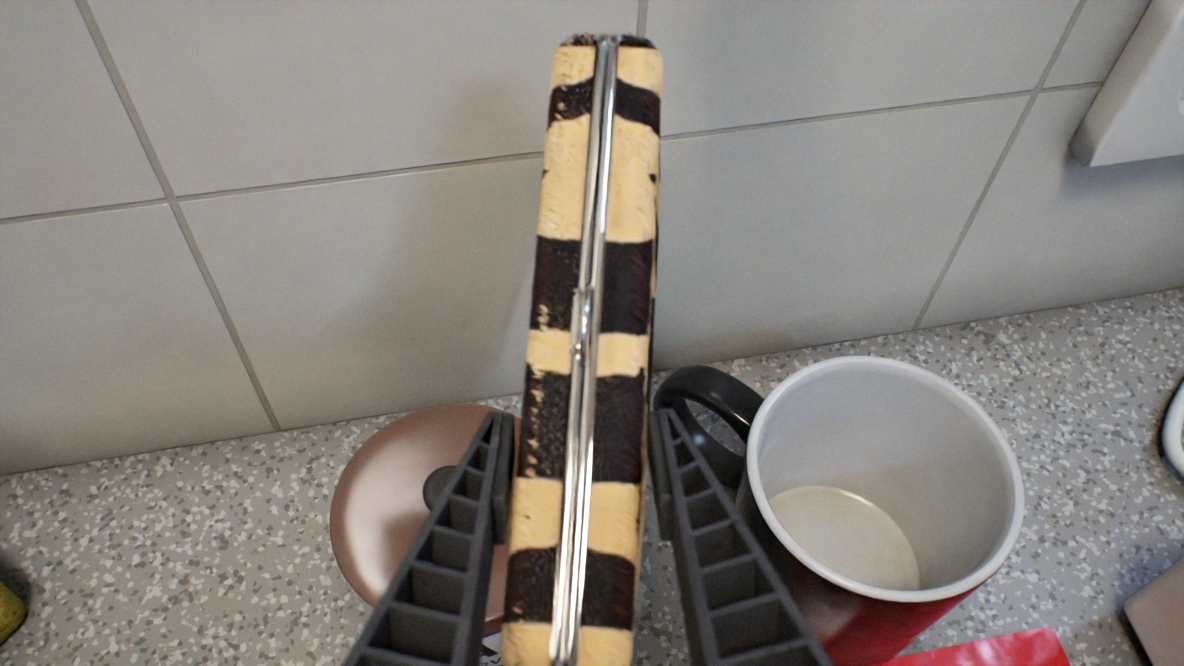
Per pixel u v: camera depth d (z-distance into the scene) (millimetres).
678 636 389
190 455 429
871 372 359
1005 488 332
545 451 174
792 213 385
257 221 330
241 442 433
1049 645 390
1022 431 447
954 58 334
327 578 399
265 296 362
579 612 169
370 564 329
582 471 173
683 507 158
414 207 340
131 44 267
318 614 390
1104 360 471
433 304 385
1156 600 367
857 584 306
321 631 386
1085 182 408
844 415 381
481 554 146
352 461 351
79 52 266
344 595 395
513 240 364
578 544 169
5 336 351
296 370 402
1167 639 364
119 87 277
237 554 404
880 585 395
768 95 331
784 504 416
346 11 272
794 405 363
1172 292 497
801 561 312
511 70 300
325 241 344
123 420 406
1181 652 358
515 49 294
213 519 412
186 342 374
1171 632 362
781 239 397
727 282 414
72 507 413
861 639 340
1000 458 337
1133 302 492
